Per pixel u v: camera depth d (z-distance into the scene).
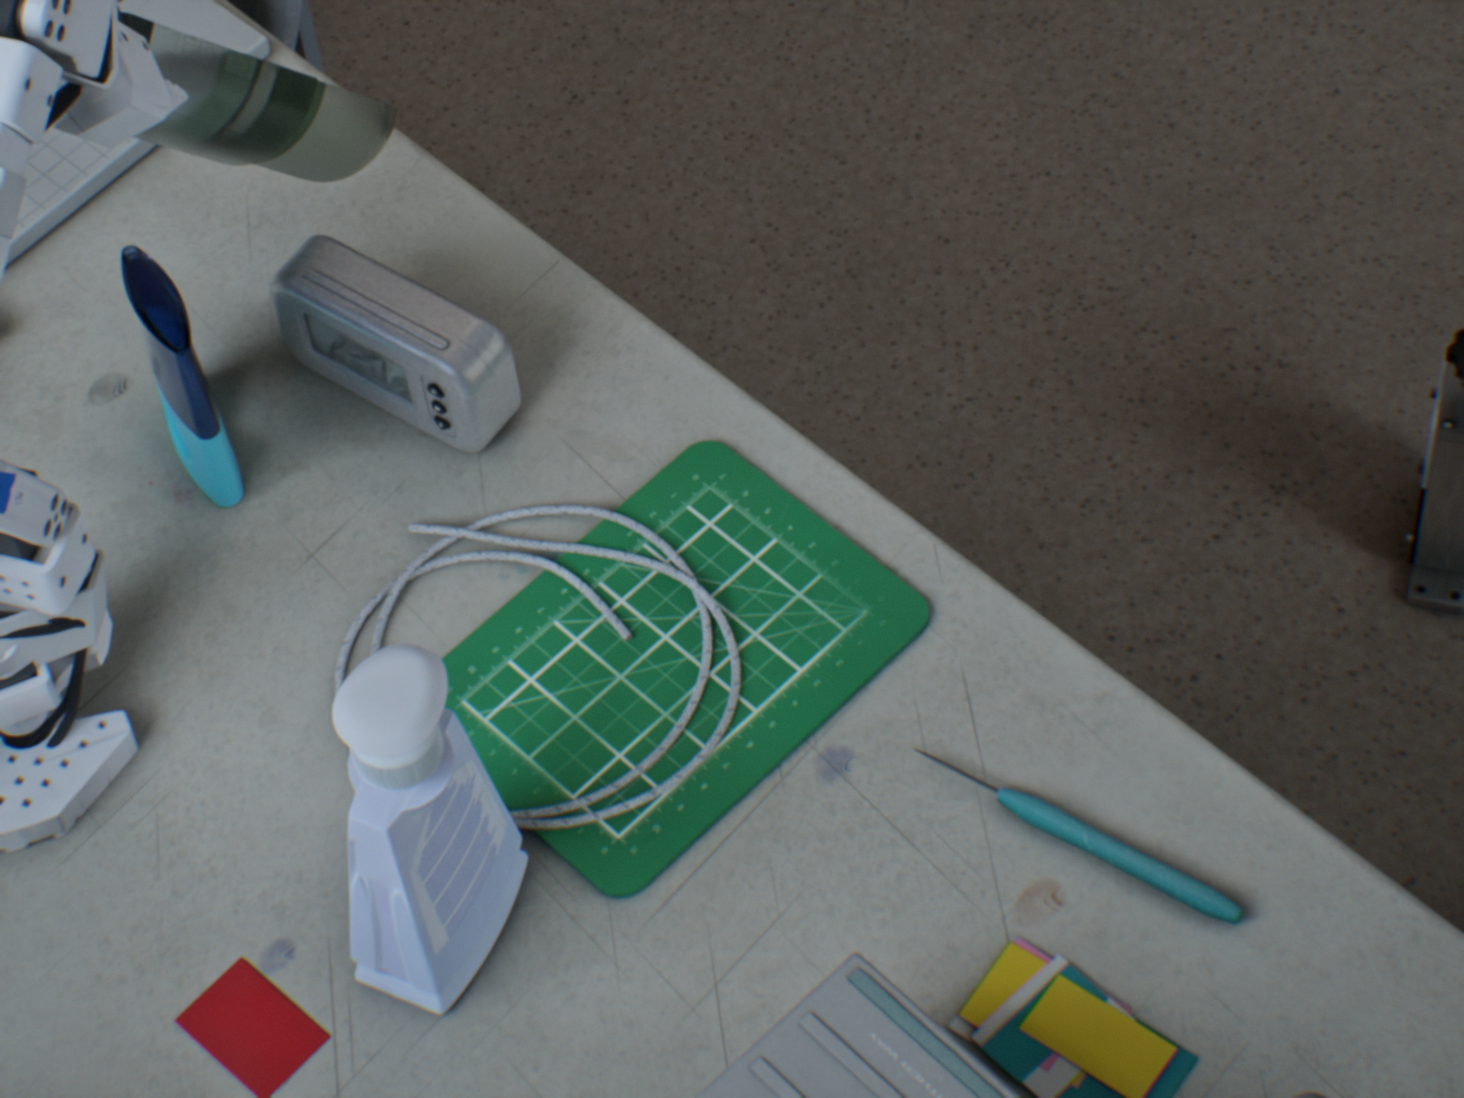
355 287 1.417
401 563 1.405
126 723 1.351
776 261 2.432
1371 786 2.122
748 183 2.480
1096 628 2.214
